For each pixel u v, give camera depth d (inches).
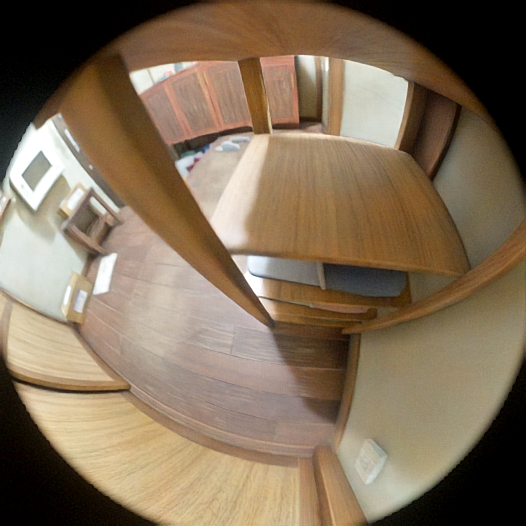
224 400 17.45
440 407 2.77
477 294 2.88
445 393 2.97
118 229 37.78
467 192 3.02
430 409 3.37
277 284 9.69
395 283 7.24
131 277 28.52
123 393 16.27
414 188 5.15
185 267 27.09
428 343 5.84
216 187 35.59
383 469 3.07
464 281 3.05
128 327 23.77
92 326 25.04
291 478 7.81
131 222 37.38
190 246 3.60
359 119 30.18
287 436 14.21
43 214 14.02
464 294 3.09
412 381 6.03
